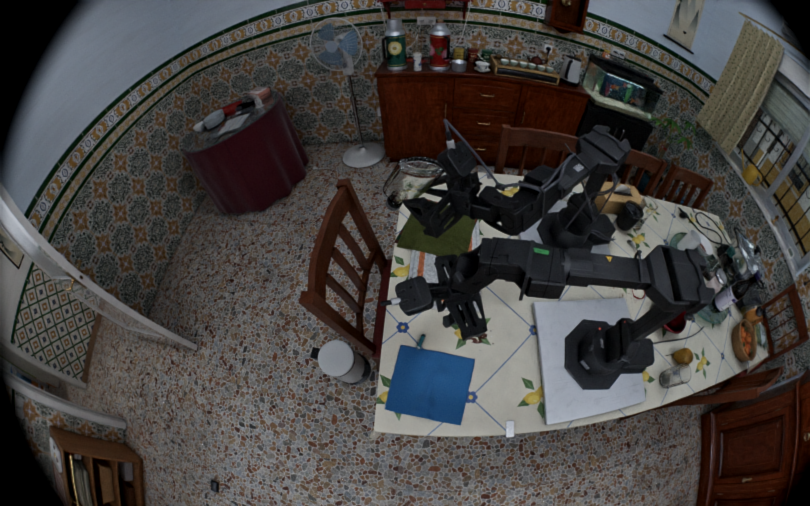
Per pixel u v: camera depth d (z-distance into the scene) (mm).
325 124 2263
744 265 630
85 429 486
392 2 1297
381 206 1954
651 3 829
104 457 465
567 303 718
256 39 1410
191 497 788
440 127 1854
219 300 1549
